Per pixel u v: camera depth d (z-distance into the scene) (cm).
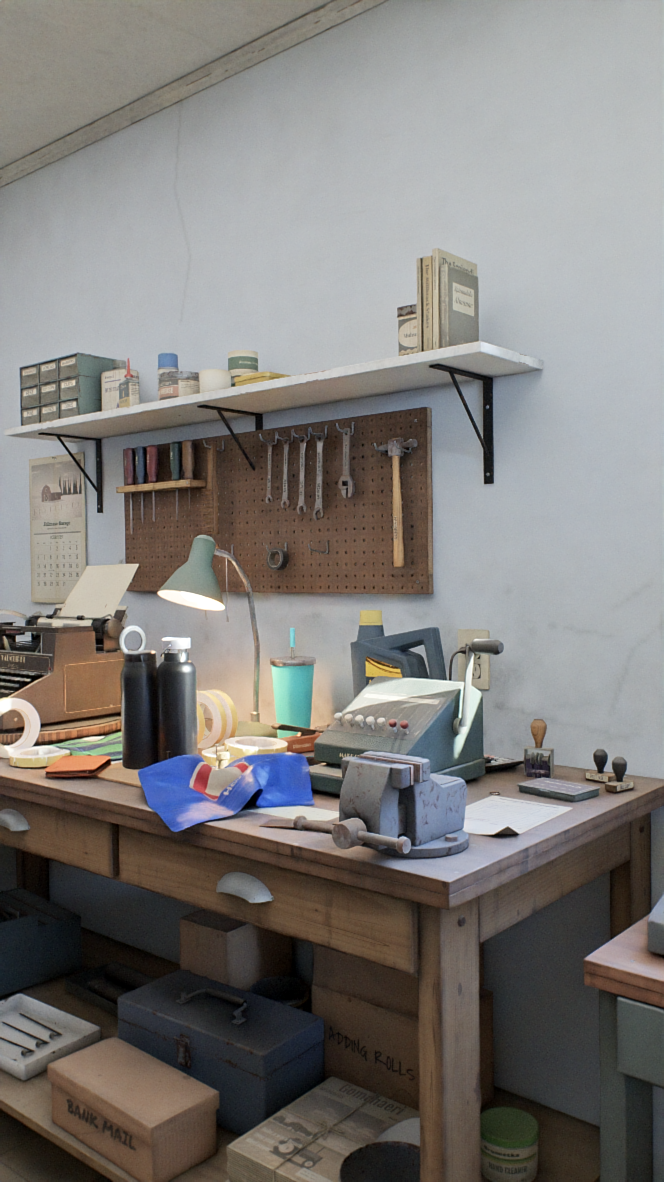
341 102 214.1
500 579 191.9
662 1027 126.7
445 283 174.7
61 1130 182.5
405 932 125.0
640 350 172.2
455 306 176.5
